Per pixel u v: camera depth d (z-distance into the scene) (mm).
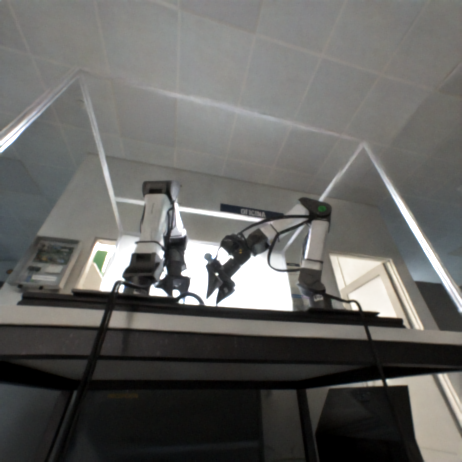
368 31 1879
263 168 2946
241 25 1826
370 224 3228
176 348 436
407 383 2468
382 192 3301
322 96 2260
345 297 3537
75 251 1892
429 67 2090
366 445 1183
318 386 1220
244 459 1295
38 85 2159
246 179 3084
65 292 1799
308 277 680
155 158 2801
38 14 1785
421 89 2229
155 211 673
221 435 1329
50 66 2044
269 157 2815
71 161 2814
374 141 2658
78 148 2675
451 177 3100
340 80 2150
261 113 1068
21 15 1791
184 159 2819
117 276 1587
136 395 1340
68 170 2922
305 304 2233
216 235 2475
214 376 1152
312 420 1701
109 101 2272
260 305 1719
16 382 745
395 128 2536
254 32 1860
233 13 1772
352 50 1973
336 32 1878
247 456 1305
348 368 970
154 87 971
